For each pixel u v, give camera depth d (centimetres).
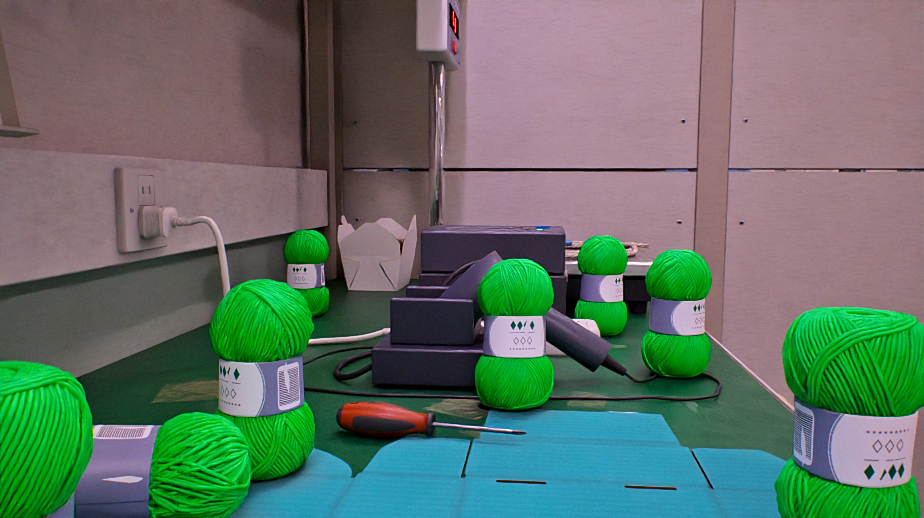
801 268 145.9
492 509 42.9
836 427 34.8
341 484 46.5
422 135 150.9
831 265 145.2
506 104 148.5
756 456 51.5
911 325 34.0
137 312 87.0
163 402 64.8
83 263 68.2
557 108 147.6
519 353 60.7
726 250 147.0
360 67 150.8
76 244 67.1
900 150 141.7
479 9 147.1
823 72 141.7
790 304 146.8
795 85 142.4
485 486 46.2
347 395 67.1
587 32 145.4
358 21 149.9
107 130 80.5
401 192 152.6
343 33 150.4
